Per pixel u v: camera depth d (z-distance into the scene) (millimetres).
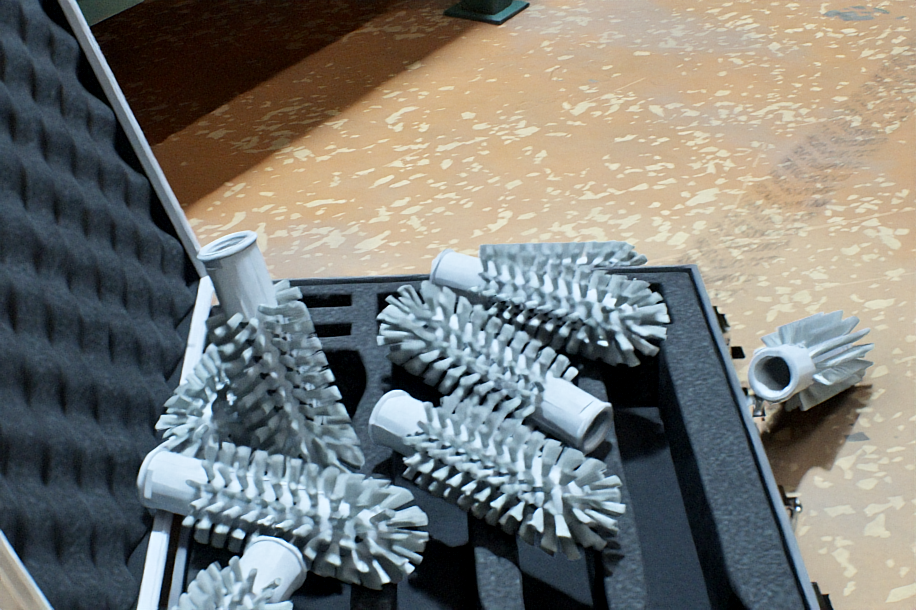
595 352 884
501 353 837
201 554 757
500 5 1577
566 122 1344
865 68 1448
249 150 1308
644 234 1161
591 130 1329
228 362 783
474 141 1313
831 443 923
